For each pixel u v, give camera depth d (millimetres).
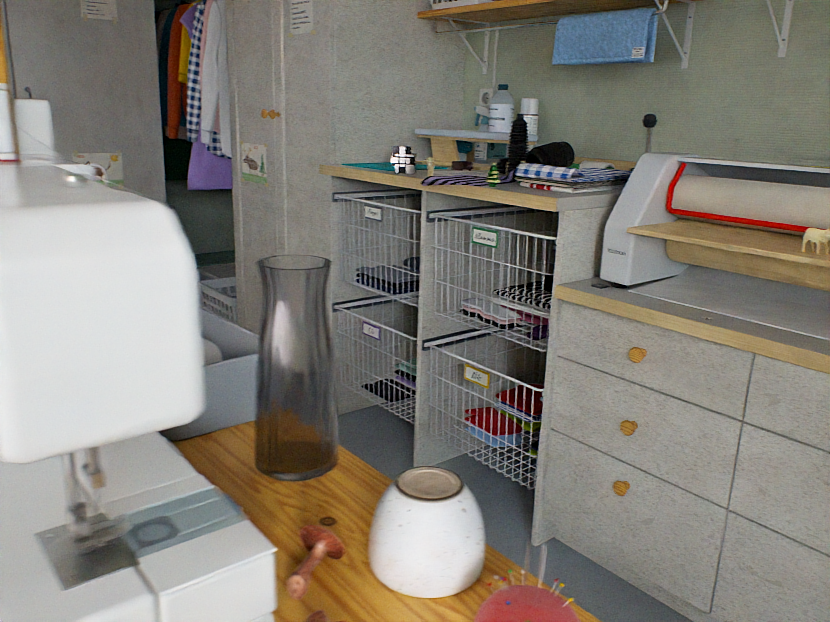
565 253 1647
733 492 1403
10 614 378
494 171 1762
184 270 373
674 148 2020
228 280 3550
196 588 411
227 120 3050
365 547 574
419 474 551
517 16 2310
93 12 3033
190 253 380
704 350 1407
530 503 2051
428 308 2087
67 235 349
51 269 336
